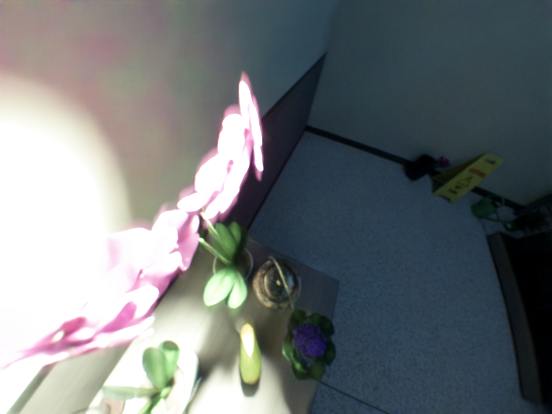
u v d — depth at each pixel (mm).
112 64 206
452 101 1422
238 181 188
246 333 429
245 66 481
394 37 1275
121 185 286
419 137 1794
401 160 2095
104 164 248
